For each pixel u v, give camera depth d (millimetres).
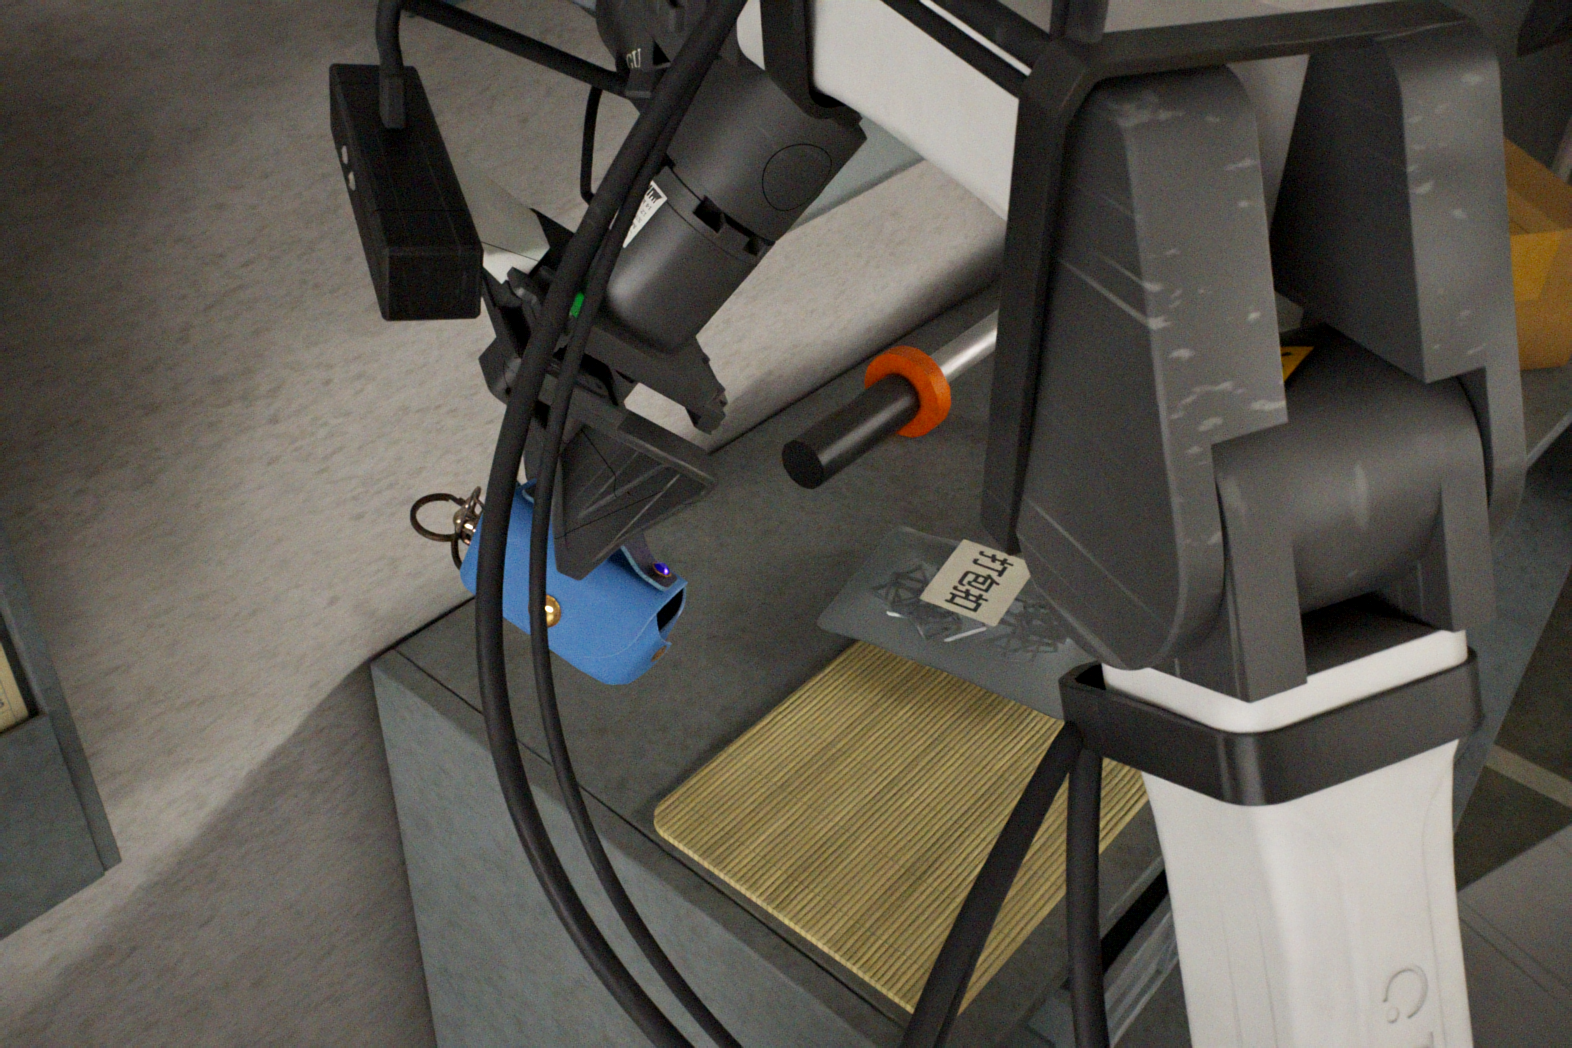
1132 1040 1228
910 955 699
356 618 833
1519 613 1456
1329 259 340
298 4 654
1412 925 348
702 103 529
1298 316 1167
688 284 544
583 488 583
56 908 765
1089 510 332
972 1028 675
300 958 921
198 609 750
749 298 978
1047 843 752
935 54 385
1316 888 339
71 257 626
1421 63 314
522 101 767
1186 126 294
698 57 413
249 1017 910
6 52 576
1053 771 368
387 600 845
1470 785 1579
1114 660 338
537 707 822
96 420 665
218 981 876
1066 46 292
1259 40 303
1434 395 332
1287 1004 350
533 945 871
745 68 503
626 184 413
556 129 792
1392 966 348
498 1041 978
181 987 856
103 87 607
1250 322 305
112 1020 827
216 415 709
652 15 506
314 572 796
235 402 714
